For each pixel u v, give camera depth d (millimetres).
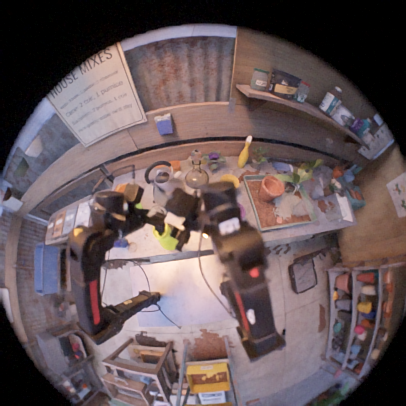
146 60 178
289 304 1341
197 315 575
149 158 754
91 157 580
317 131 530
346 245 1258
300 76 193
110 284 1432
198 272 630
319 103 308
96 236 166
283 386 944
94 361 1049
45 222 1131
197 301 593
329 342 991
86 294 155
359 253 1006
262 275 161
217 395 848
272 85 258
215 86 394
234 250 153
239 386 1029
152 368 763
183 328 1305
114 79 187
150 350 1101
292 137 648
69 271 1309
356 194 795
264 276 162
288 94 259
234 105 463
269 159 849
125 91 274
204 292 605
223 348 1226
